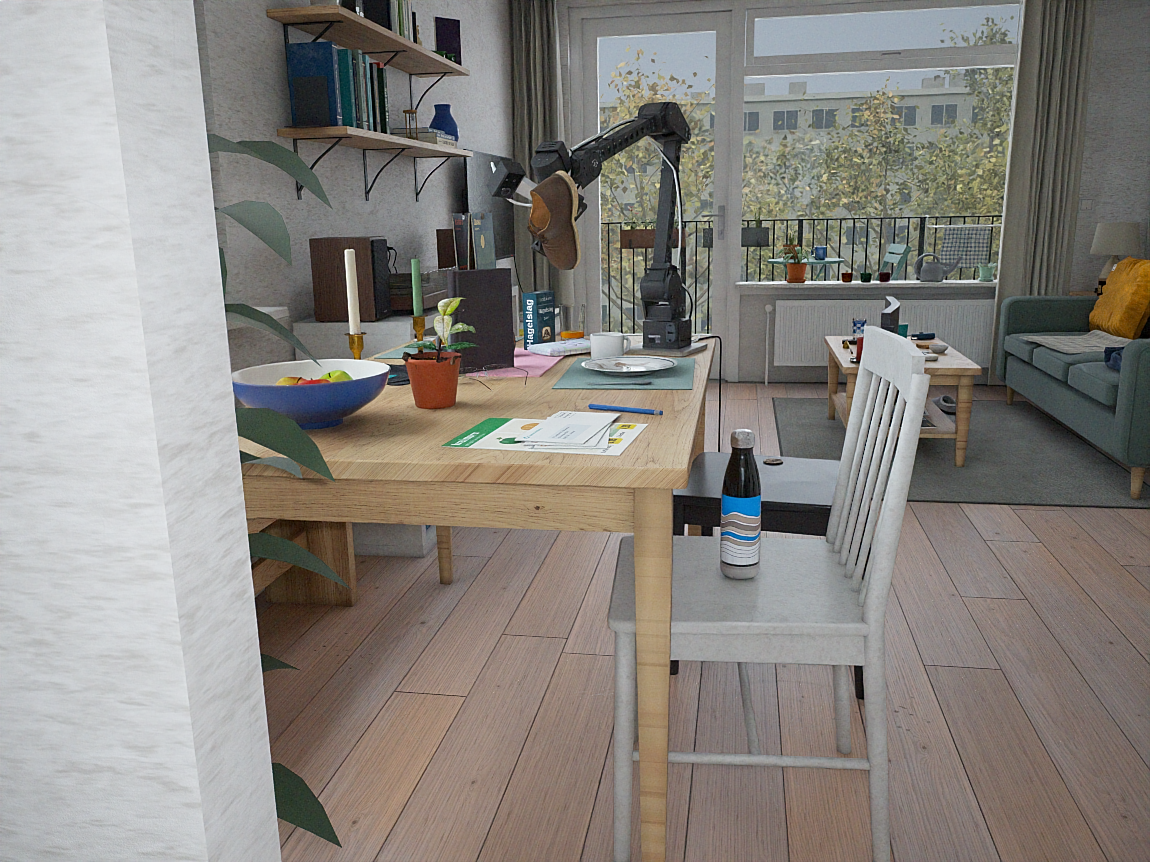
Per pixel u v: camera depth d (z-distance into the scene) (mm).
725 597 1612
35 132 587
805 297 5973
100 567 651
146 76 603
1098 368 3881
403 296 3137
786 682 2255
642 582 1380
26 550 659
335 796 1849
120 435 625
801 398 5546
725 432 4773
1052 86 5164
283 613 2707
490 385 1965
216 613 697
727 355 6122
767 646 1531
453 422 1625
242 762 739
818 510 2101
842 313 5797
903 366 1506
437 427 1589
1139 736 1998
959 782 1852
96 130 579
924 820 1740
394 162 3907
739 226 5926
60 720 687
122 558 647
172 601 647
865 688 1532
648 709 1429
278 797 1079
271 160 945
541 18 5759
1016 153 5311
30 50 575
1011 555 3034
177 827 691
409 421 1640
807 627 1506
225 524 707
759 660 1538
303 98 2914
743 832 1717
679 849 1676
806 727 2059
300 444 966
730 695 2200
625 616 1545
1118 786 1829
